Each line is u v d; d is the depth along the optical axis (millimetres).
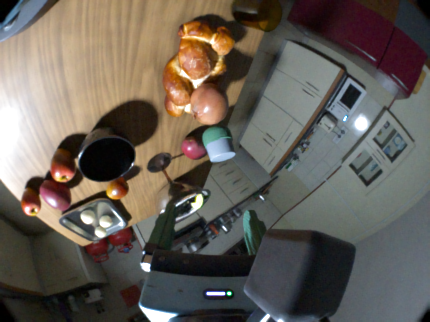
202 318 54
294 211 2647
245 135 2365
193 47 203
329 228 2113
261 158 2264
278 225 2725
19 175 142
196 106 245
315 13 842
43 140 167
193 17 201
